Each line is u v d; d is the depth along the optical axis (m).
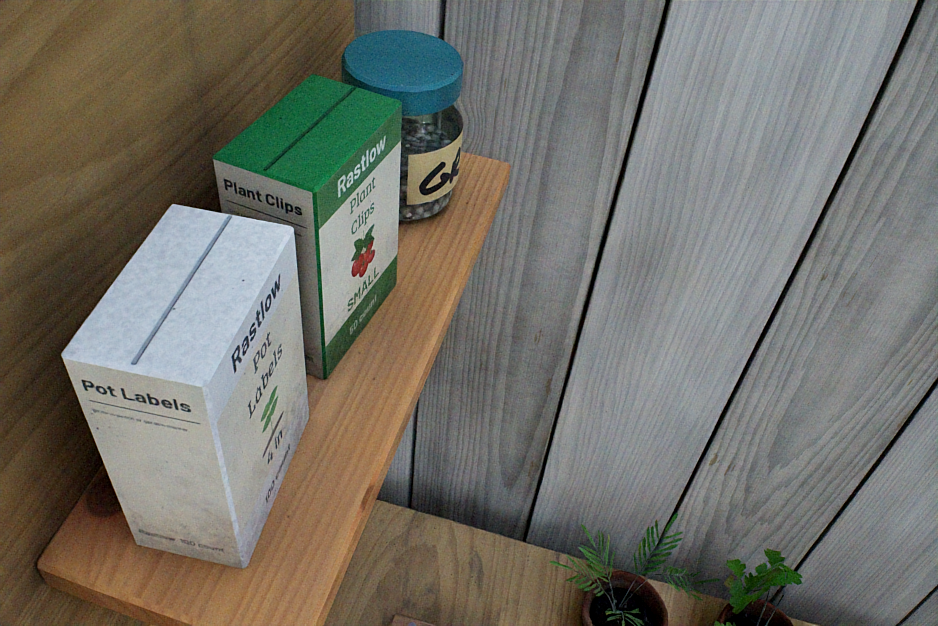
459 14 0.525
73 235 0.277
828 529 0.780
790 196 0.551
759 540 0.817
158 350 0.236
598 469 0.807
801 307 0.611
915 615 0.839
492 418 0.797
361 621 0.757
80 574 0.296
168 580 0.299
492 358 0.738
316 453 0.345
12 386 0.263
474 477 0.873
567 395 0.745
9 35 0.221
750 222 0.573
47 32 0.237
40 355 0.275
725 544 0.836
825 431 0.691
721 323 0.641
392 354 0.390
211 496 0.271
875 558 0.790
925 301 0.578
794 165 0.535
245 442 0.274
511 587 0.797
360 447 0.350
